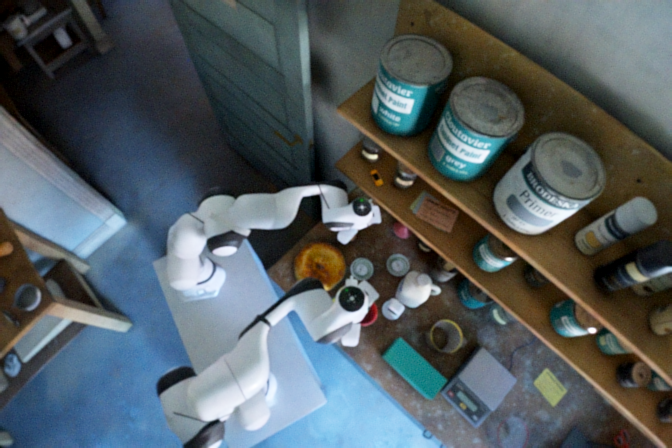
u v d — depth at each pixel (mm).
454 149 805
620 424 1269
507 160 932
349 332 1036
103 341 2156
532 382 1341
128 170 2678
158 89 3021
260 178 2691
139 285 2320
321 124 1720
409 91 794
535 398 1316
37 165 1673
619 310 773
